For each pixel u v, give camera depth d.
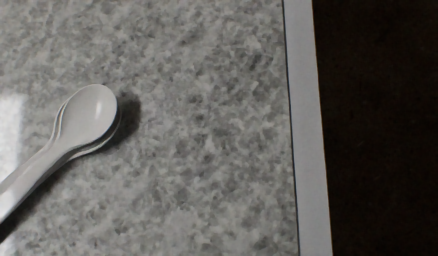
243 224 0.424
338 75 1.303
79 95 0.430
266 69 0.461
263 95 0.455
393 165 1.238
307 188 0.435
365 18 1.345
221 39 0.470
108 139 0.428
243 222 0.425
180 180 0.435
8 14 0.481
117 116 0.439
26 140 0.448
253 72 0.461
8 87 0.461
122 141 0.446
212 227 0.424
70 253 0.421
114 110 0.425
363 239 1.192
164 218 0.427
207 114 0.451
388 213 1.207
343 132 1.262
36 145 0.446
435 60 1.309
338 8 1.354
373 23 1.340
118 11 0.480
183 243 0.421
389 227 1.198
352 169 1.237
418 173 1.232
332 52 1.320
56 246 0.423
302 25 0.476
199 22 0.475
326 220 0.427
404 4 1.354
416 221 1.201
